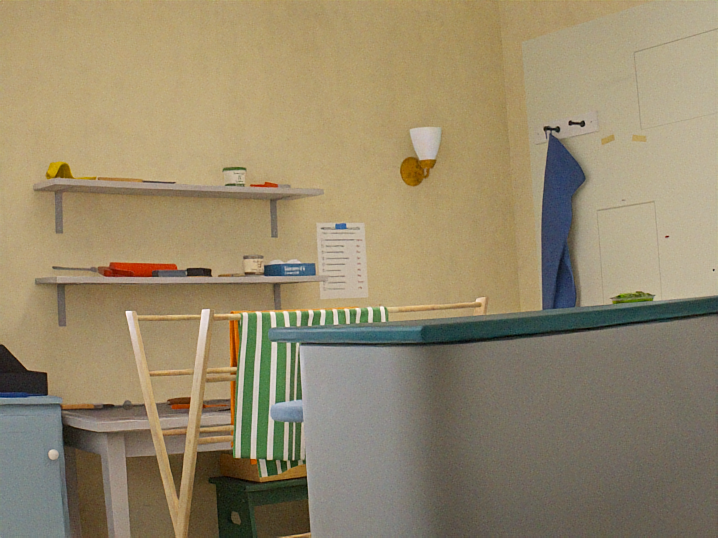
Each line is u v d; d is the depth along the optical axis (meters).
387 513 0.368
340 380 0.402
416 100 4.650
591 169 4.523
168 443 3.146
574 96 4.644
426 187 4.578
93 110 3.773
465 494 0.355
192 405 2.198
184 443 3.177
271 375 2.228
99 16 3.867
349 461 0.392
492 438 0.363
